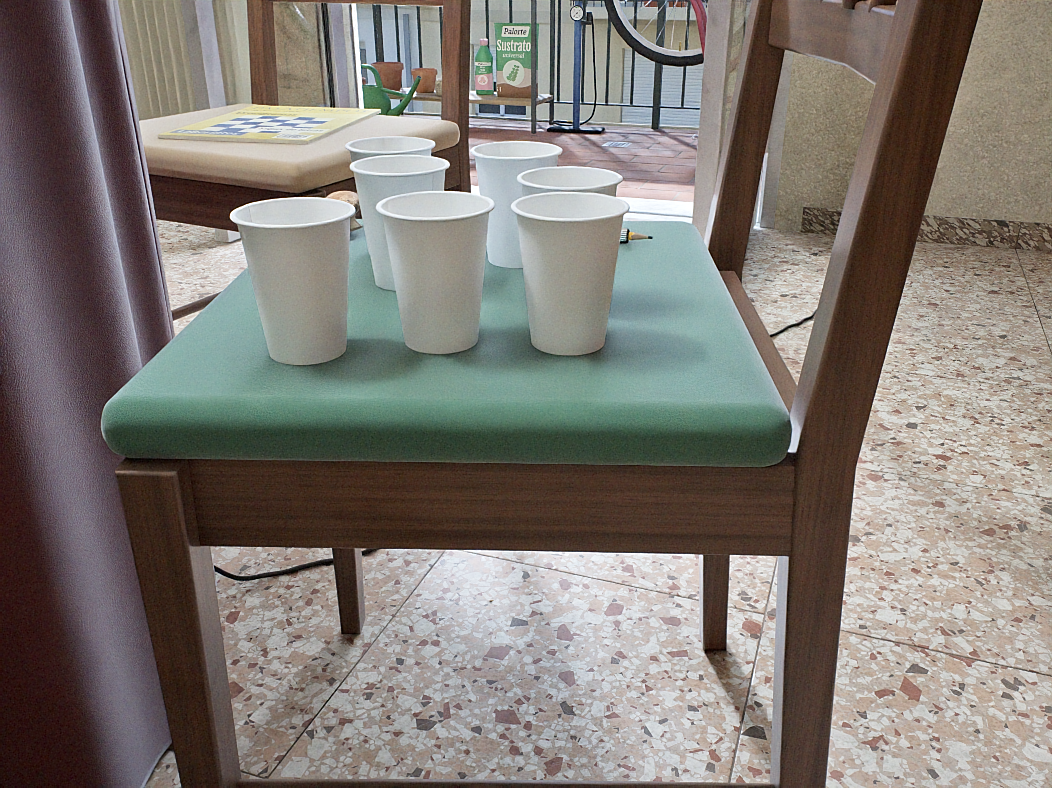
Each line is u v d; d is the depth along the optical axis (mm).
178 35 3070
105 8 792
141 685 860
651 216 2805
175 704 597
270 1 1557
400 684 999
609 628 1081
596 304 570
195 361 575
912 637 1068
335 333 571
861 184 477
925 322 1982
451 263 557
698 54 3746
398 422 518
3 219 651
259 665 1027
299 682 1003
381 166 707
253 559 1207
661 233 840
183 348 594
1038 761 907
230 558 1210
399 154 725
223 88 2414
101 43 793
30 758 743
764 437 512
